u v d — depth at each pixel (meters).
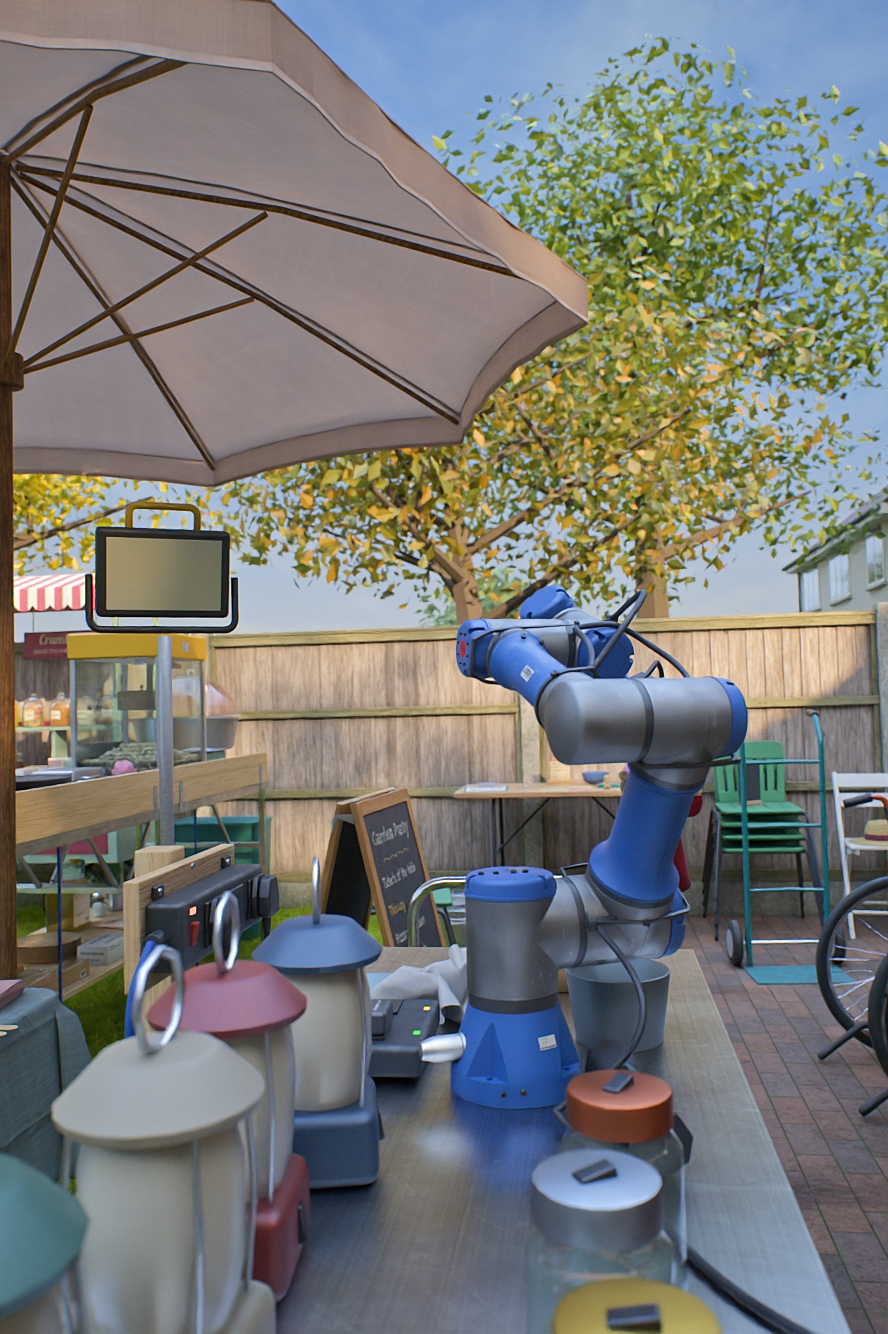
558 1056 0.961
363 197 1.973
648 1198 0.508
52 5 1.215
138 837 5.304
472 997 0.988
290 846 6.102
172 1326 0.494
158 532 1.815
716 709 0.899
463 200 1.747
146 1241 0.491
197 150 1.959
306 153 1.801
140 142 1.997
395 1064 1.011
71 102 1.912
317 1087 0.799
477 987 0.980
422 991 1.196
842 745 5.675
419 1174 0.814
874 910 5.596
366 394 3.050
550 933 0.974
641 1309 0.407
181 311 2.791
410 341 2.682
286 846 6.104
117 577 1.799
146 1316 0.491
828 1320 0.611
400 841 3.434
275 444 3.387
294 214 2.193
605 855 1.001
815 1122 2.918
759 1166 0.813
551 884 0.991
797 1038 3.634
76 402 3.193
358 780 6.054
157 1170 0.496
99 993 4.363
